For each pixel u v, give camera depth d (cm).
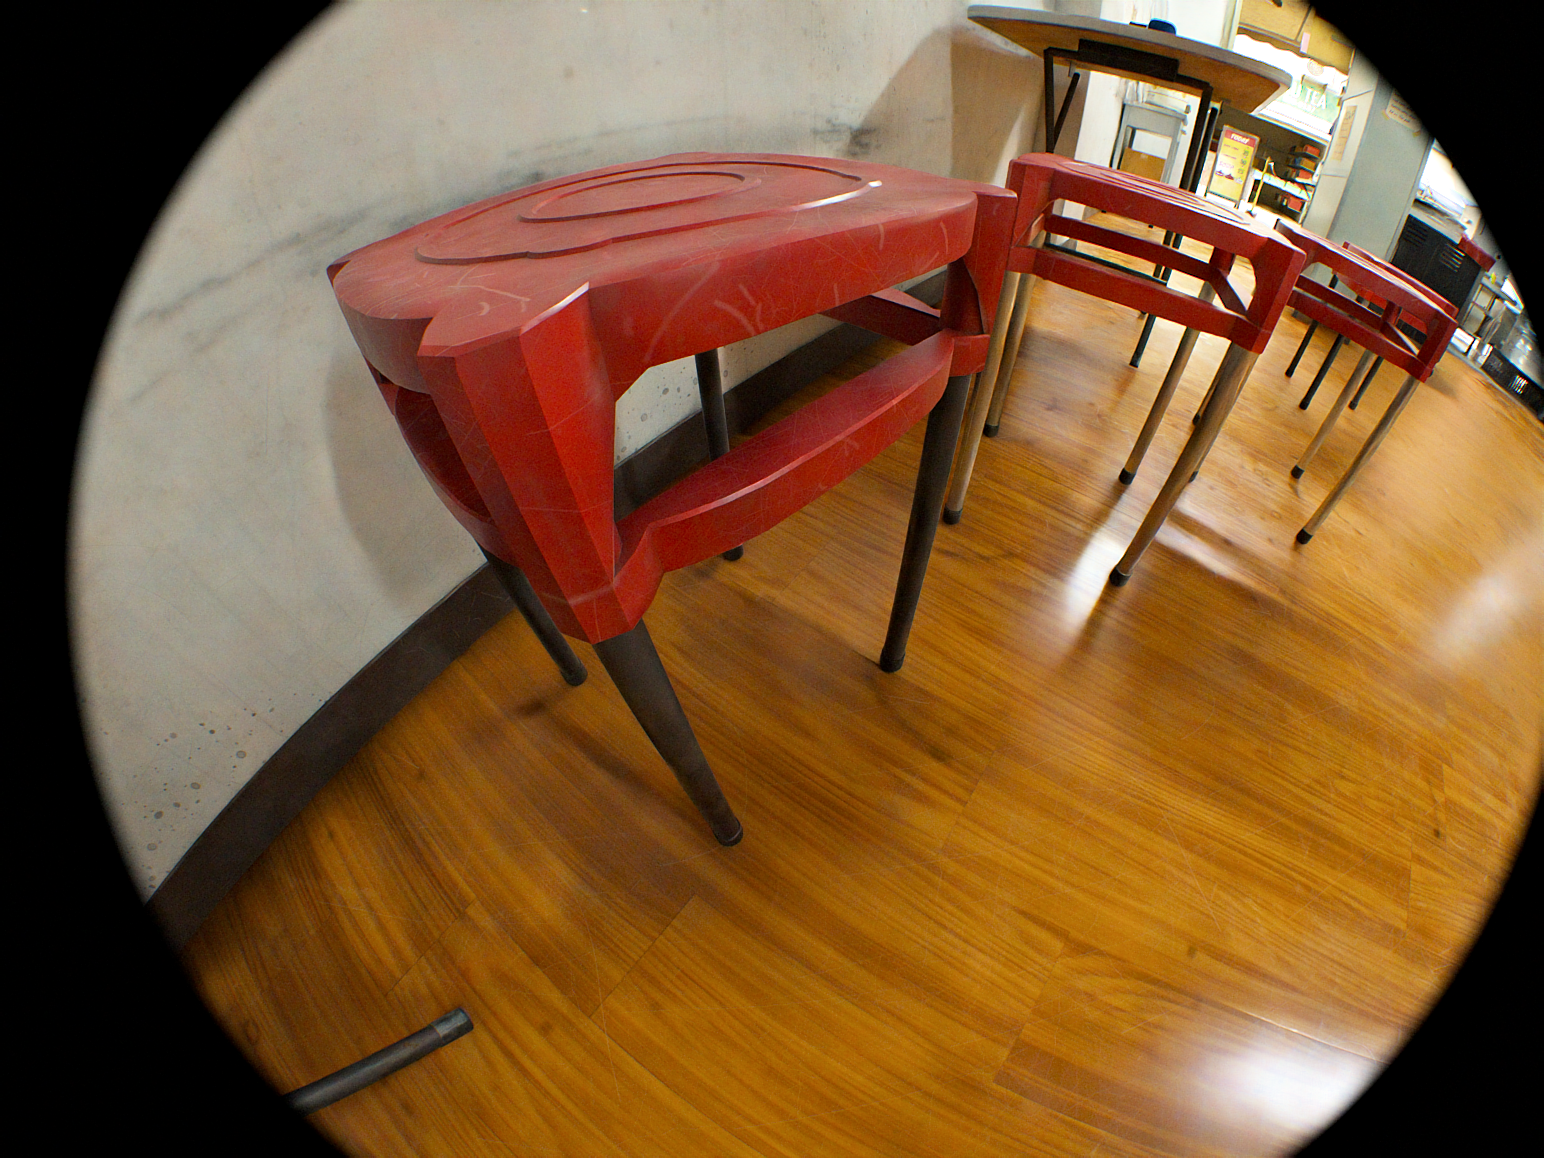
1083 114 121.7
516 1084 28.7
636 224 16.1
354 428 36.4
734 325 13.7
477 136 32.0
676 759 27.2
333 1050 26.1
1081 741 51.7
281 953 30.7
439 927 36.8
